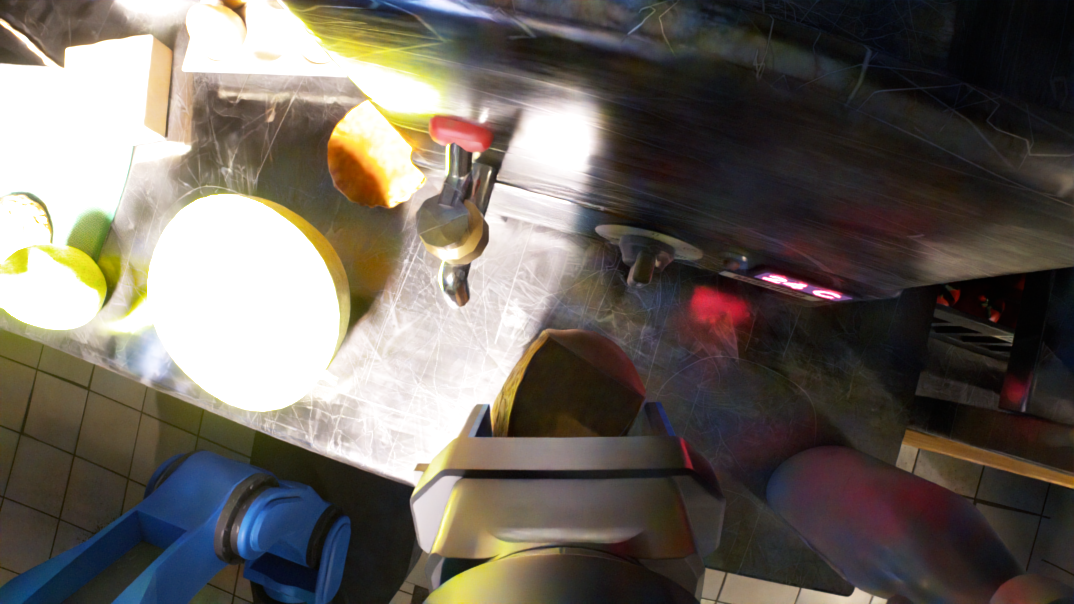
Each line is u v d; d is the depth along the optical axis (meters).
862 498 0.250
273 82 0.388
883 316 0.355
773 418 0.356
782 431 0.355
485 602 0.102
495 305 0.369
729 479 0.355
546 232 0.370
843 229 0.169
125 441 1.292
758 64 0.099
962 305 0.609
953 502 0.226
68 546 1.288
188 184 0.388
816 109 0.102
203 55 0.368
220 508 0.602
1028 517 1.158
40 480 1.302
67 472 1.299
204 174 0.387
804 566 0.348
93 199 0.391
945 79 0.095
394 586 1.067
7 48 0.405
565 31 0.104
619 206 0.232
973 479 1.171
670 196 0.195
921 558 0.202
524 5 0.102
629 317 0.364
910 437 0.506
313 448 0.372
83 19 0.402
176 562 0.528
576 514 0.152
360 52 0.134
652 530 0.144
